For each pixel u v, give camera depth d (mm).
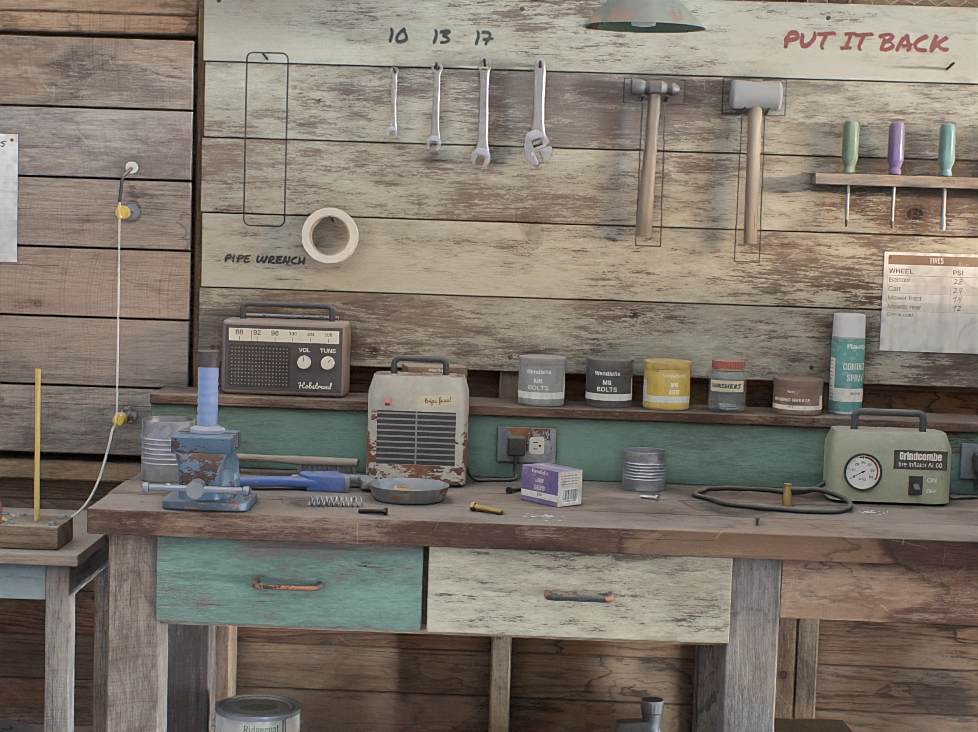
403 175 3724
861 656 3896
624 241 3721
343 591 3202
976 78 3668
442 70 3702
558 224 3724
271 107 3720
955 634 3885
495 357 3752
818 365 3731
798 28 3671
